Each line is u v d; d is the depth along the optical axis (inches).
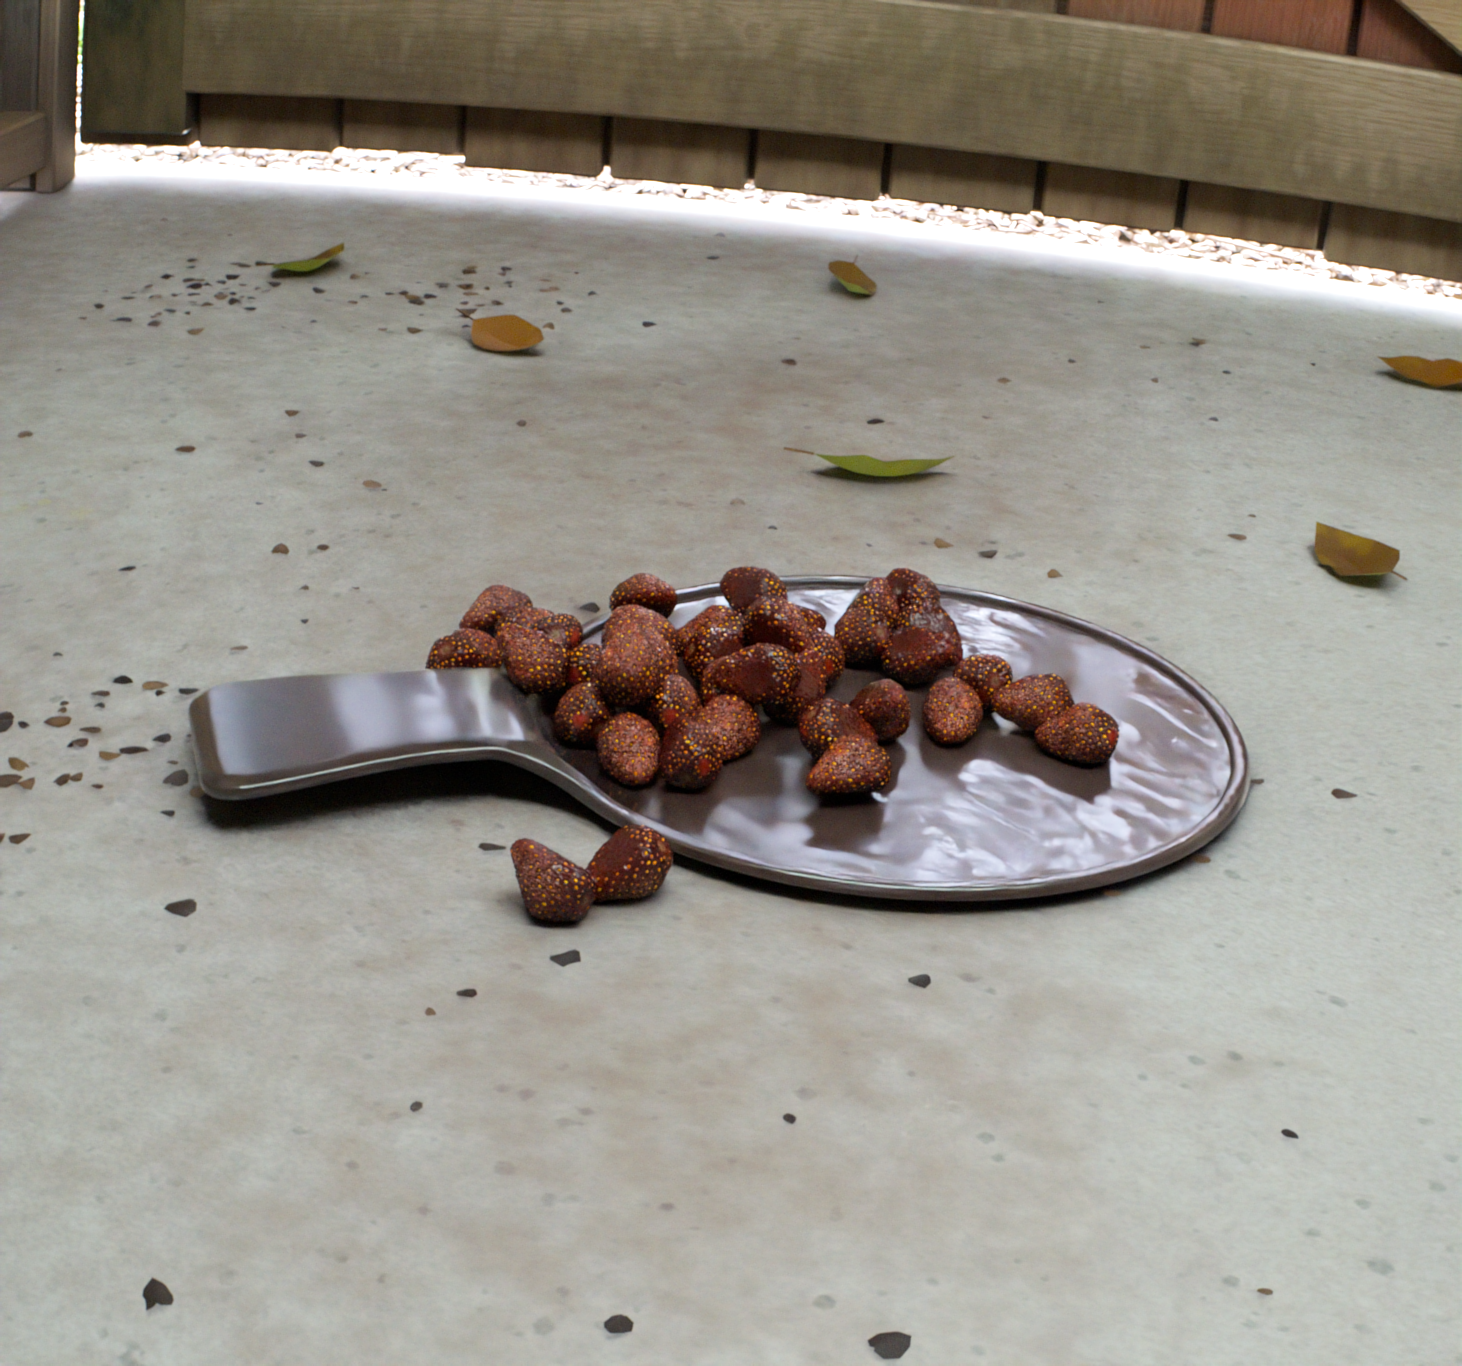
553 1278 25.08
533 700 36.34
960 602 42.35
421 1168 26.50
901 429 51.84
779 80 64.82
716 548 44.27
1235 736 38.25
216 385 50.49
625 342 55.83
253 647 38.35
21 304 55.49
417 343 54.39
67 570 40.55
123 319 54.32
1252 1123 29.21
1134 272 67.60
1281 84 63.75
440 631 39.63
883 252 66.43
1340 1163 28.64
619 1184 26.69
